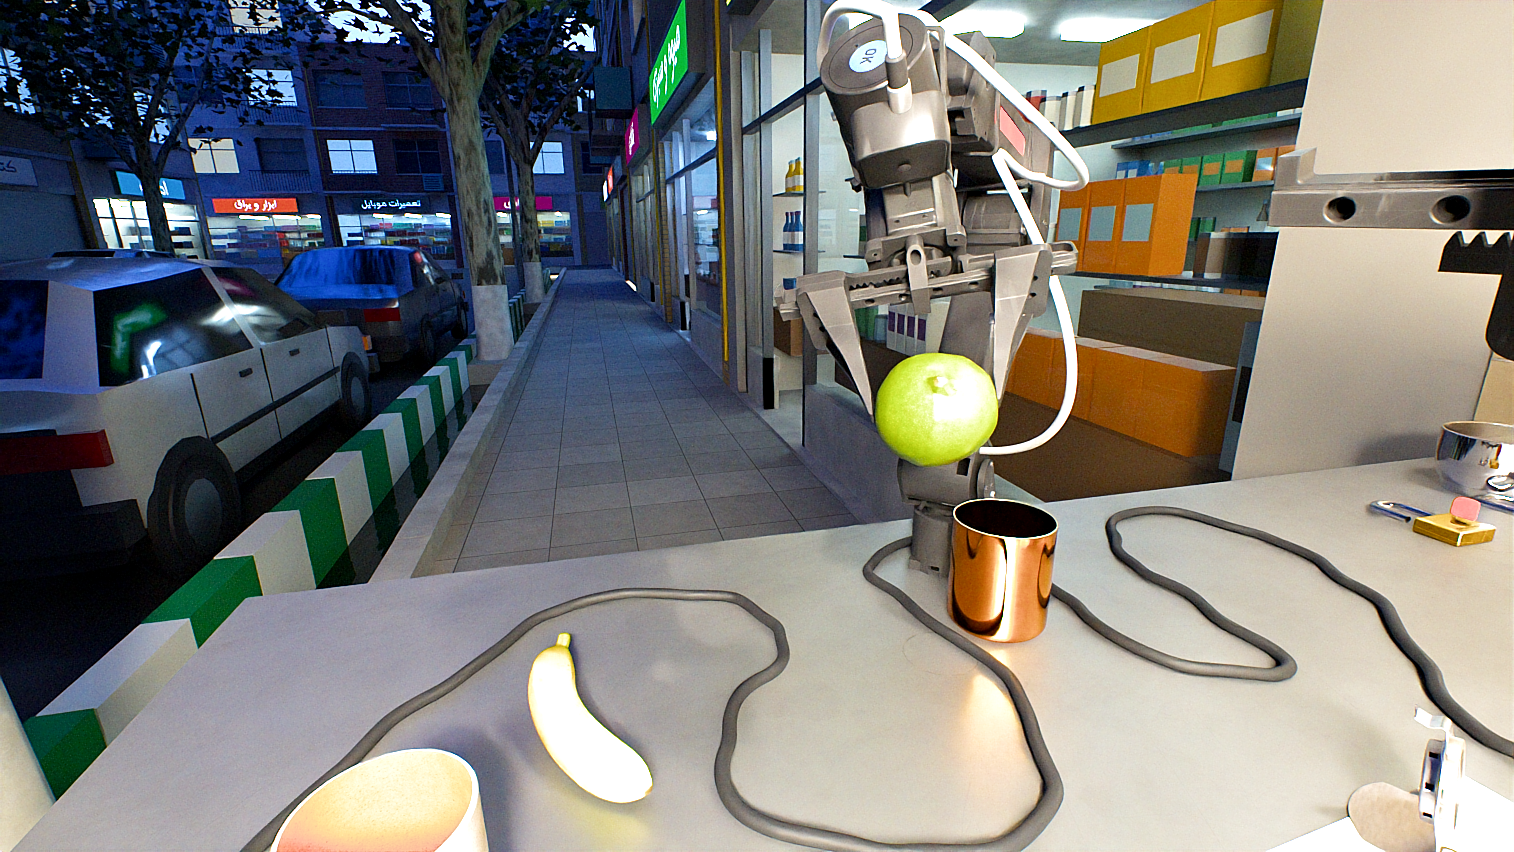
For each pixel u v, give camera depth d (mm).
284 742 451
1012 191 483
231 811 397
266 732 461
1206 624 565
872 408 375
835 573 661
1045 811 376
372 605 618
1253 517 769
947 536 636
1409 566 653
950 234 377
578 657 536
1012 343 388
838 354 426
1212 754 426
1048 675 504
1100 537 727
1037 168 644
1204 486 863
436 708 481
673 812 391
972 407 334
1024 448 544
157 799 407
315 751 443
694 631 568
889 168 354
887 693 488
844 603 607
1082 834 372
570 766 402
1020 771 416
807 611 595
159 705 490
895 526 763
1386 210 162
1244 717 458
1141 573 639
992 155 493
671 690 495
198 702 492
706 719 465
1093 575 648
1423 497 816
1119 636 536
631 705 480
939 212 395
